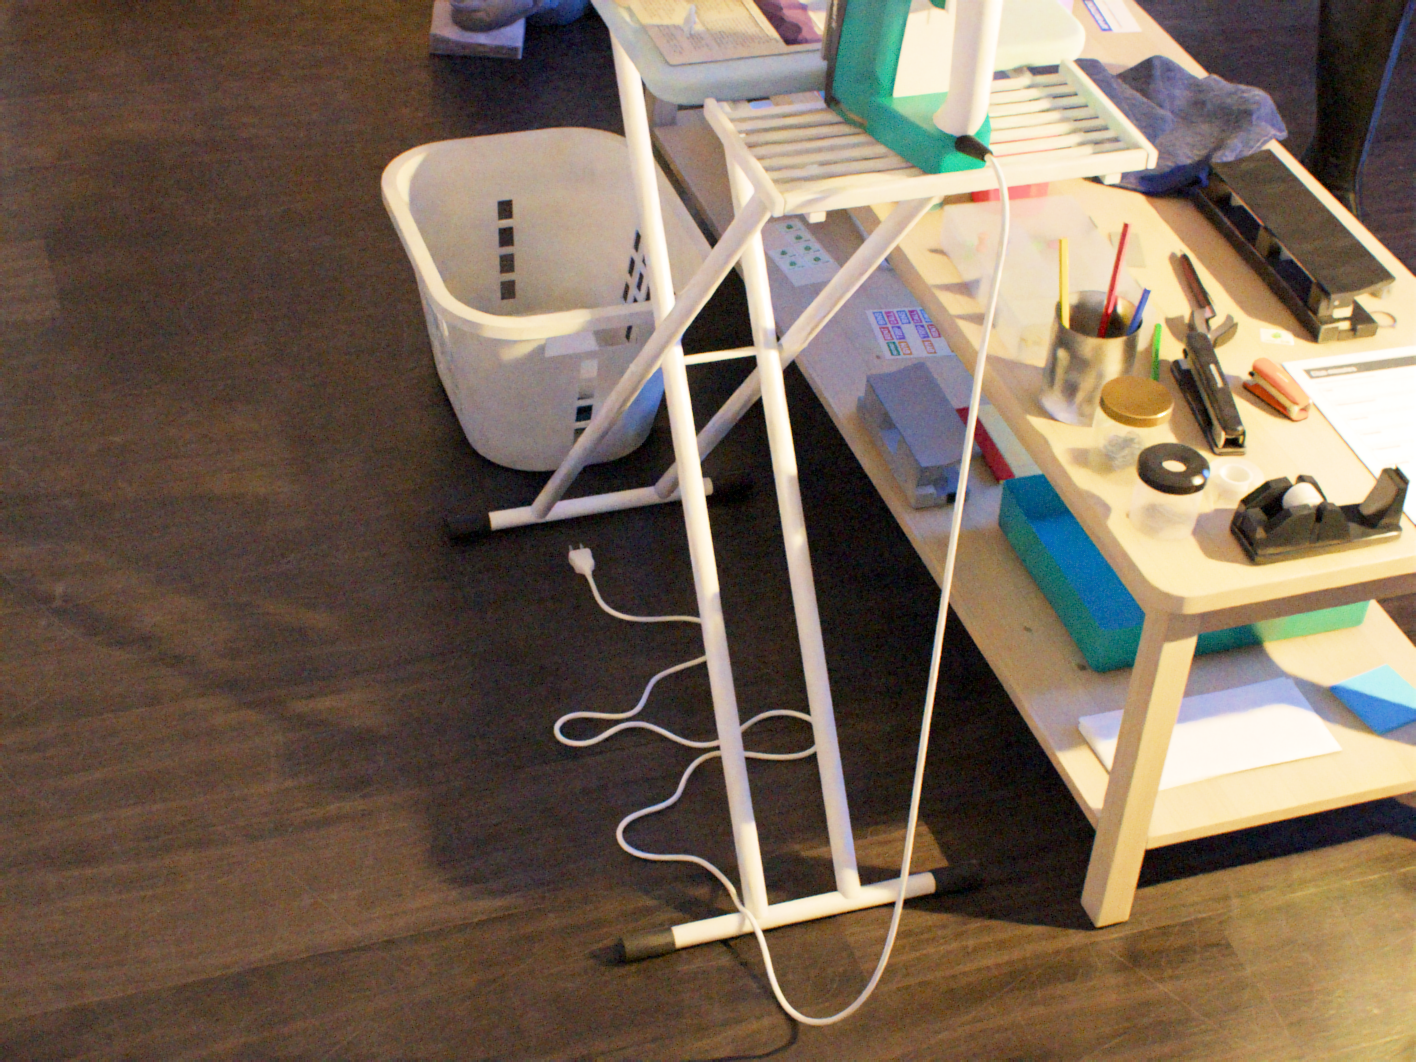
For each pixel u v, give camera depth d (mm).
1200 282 2476
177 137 3490
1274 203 2521
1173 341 2409
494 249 3102
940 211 2575
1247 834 2524
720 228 3155
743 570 2808
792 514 2371
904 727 2619
